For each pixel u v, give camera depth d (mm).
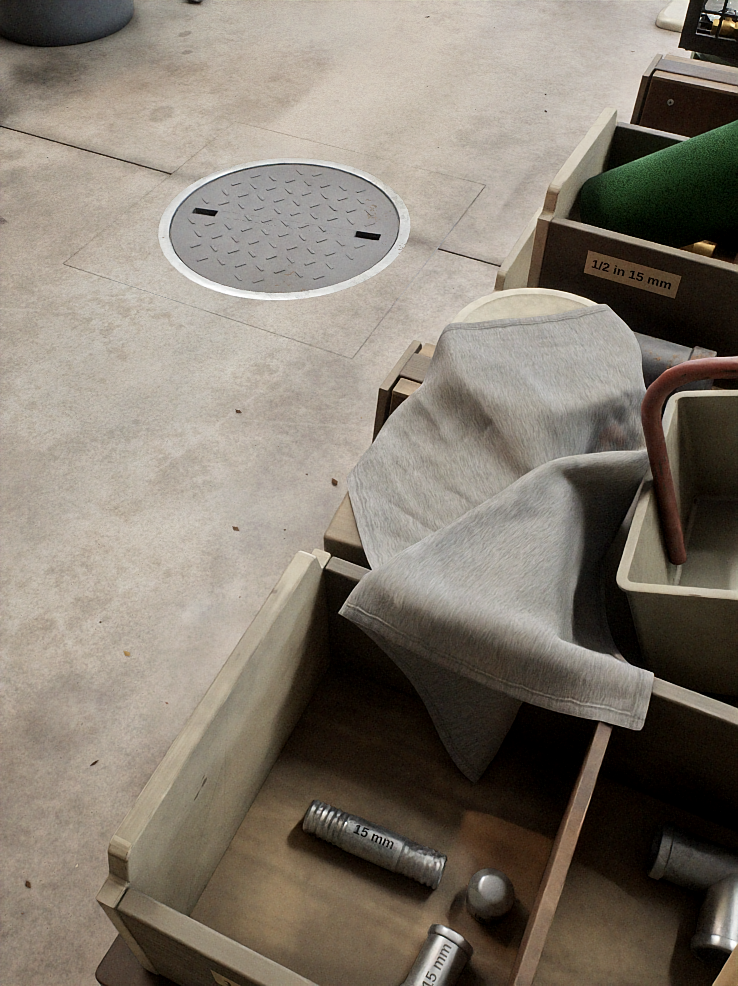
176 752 460
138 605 1397
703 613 567
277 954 524
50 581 1426
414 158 2266
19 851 1153
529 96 2479
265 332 1824
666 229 843
